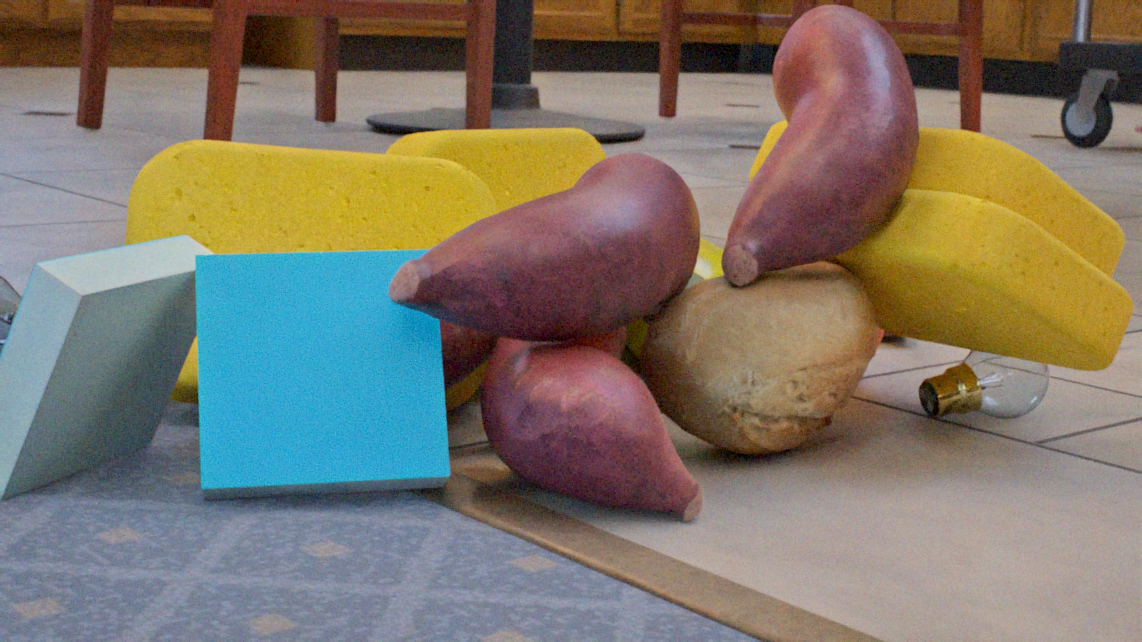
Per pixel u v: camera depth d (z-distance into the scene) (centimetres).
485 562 64.9
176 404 87.3
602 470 68.9
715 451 82.5
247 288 71.8
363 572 63.2
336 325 72.1
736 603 60.7
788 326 76.7
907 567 66.4
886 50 80.2
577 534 67.8
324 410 70.9
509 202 101.6
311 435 70.5
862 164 76.7
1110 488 78.8
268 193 85.7
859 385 98.4
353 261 73.0
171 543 65.6
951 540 70.0
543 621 59.0
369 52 470.8
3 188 173.9
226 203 85.2
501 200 101.1
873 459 82.2
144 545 65.2
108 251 71.5
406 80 426.2
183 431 82.1
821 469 80.0
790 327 76.7
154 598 59.6
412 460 71.0
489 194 88.0
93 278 68.6
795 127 78.4
